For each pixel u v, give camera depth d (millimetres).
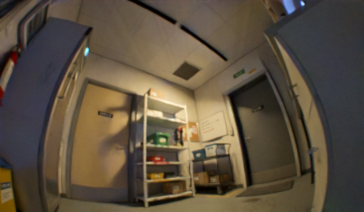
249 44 2564
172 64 3090
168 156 2623
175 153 2762
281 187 1252
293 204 596
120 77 2689
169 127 2932
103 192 1608
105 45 2353
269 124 2228
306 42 189
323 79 154
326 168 111
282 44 251
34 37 538
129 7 1741
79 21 1707
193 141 3240
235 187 2257
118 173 1920
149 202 1832
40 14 439
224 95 3159
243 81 2557
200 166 3032
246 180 2129
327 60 139
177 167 2632
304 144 1447
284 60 343
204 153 2641
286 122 1764
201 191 2567
